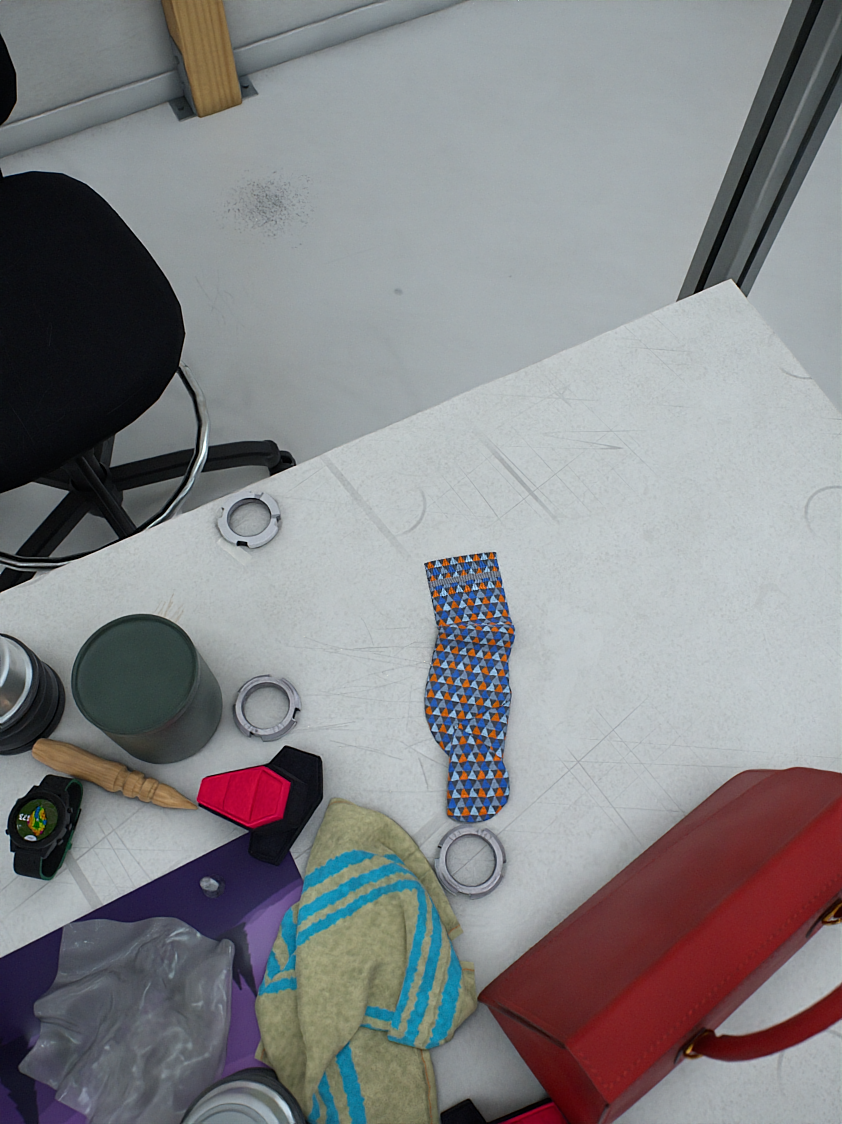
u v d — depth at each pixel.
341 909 0.757
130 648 0.767
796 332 1.970
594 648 0.880
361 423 1.868
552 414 0.984
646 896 0.658
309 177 2.132
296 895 0.787
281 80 2.258
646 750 0.841
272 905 0.784
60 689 0.853
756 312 1.042
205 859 0.798
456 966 0.744
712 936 0.579
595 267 2.035
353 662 0.872
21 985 0.757
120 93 2.148
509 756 0.838
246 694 0.849
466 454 0.964
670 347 1.021
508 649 0.872
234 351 1.935
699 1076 0.737
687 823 0.774
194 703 0.759
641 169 2.153
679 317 1.038
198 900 0.785
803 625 0.891
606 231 2.077
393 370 1.920
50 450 1.158
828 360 1.942
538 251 2.051
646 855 0.771
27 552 1.583
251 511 0.934
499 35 2.330
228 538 0.909
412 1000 0.728
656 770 0.834
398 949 0.743
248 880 0.792
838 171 2.157
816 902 0.588
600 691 0.863
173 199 2.101
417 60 2.291
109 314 1.210
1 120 1.215
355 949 0.745
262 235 2.061
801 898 0.588
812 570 0.915
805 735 0.848
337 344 1.945
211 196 2.106
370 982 0.739
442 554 0.917
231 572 0.907
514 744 0.842
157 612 0.890
